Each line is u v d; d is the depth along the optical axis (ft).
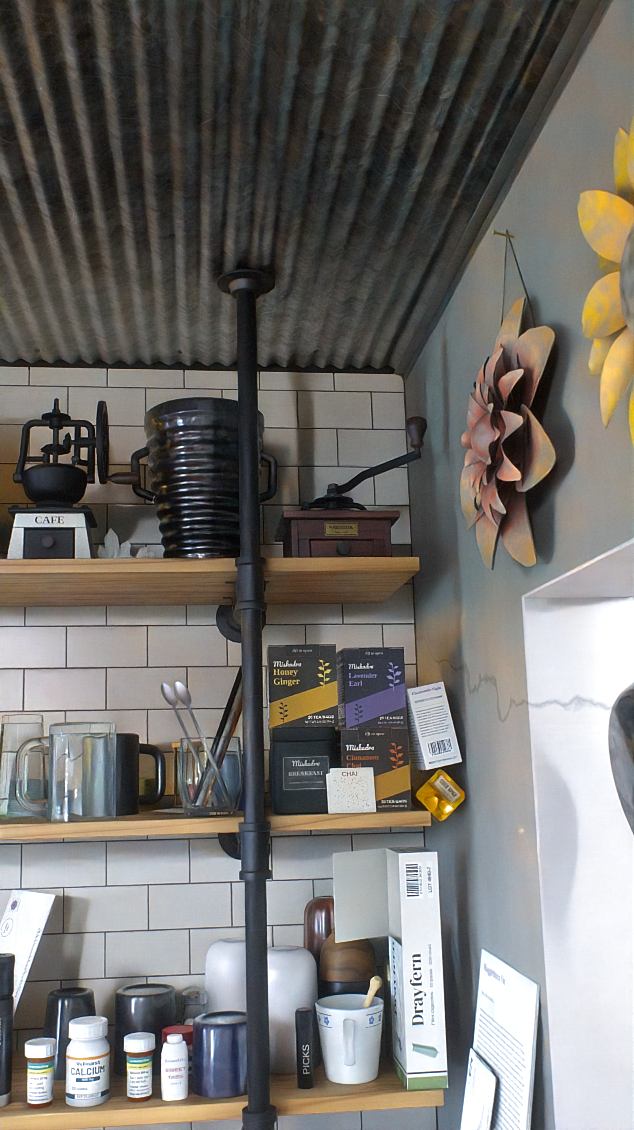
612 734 3.177
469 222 4.176
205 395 5.661
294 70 3.283
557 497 3.360
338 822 4.355
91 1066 4.133
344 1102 4.157
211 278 4.647
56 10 2.997
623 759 3.144
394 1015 4.476
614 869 3.583
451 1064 4.822
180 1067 4.187
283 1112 4.126
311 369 5.757
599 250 2.659
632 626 3.750
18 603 5.211
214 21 3.032
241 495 4.465
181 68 3.230
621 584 3.484
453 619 4.732
